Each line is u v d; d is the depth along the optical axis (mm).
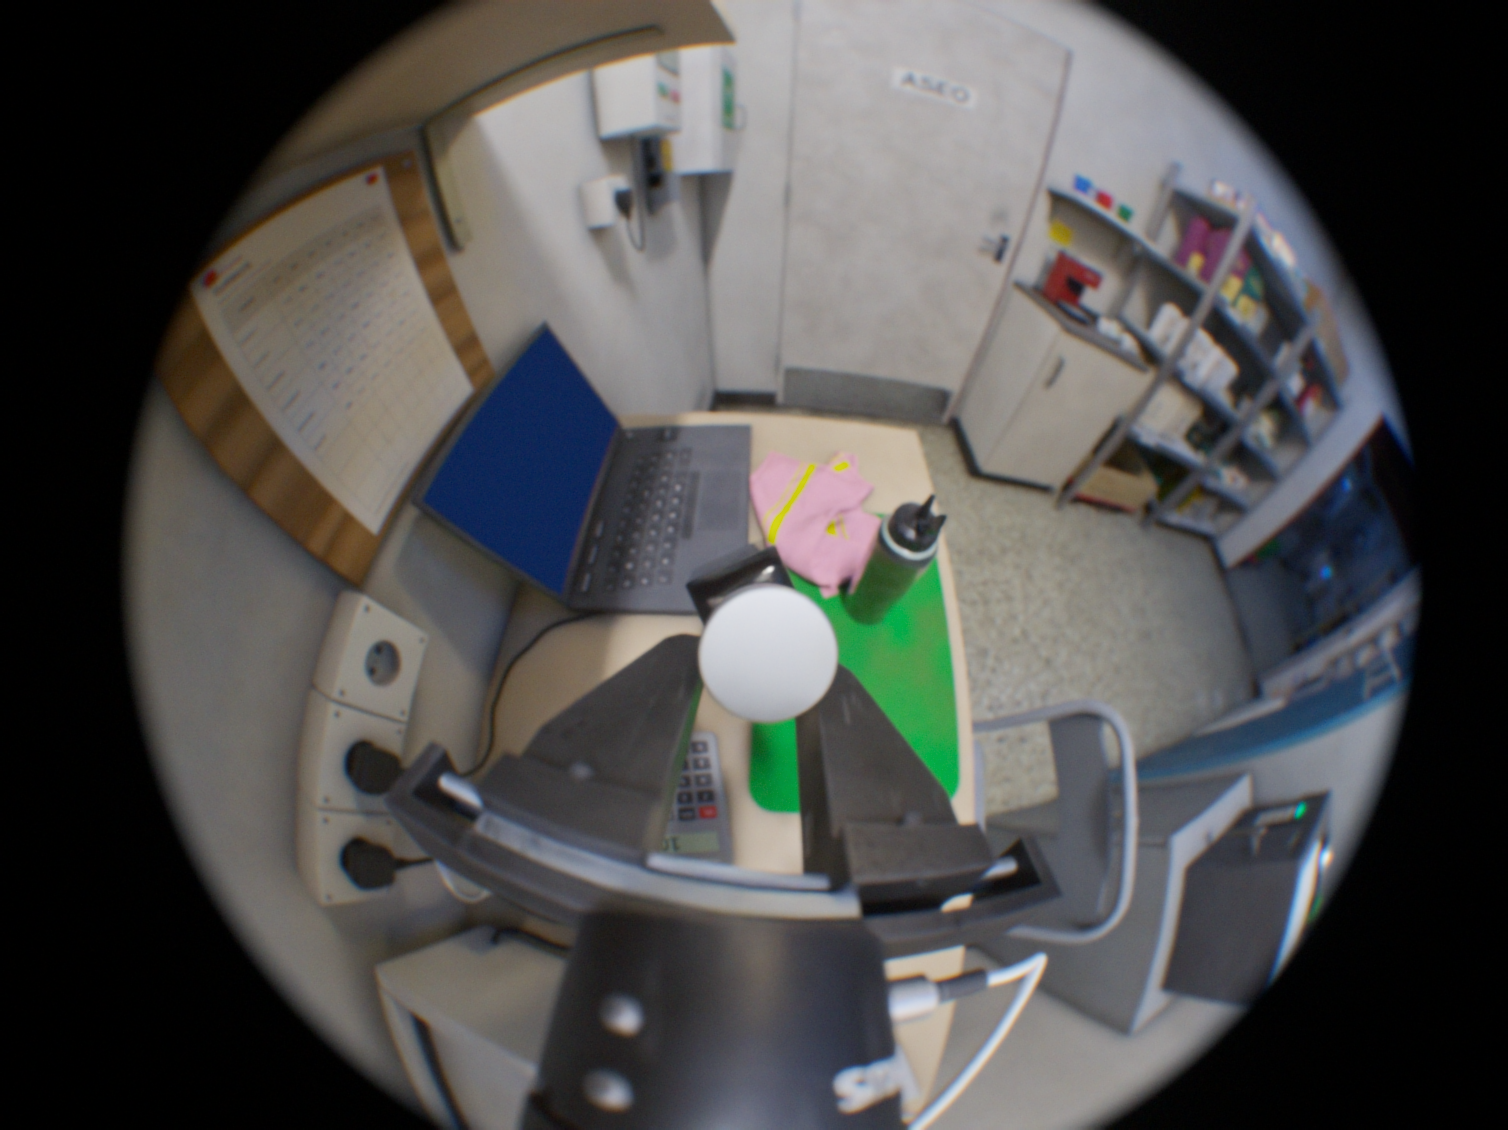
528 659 383
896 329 1345
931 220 883
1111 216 486
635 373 752
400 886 139
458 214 159
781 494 516
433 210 133
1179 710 985
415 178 84
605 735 75
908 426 1761
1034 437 1252
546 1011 111
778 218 962
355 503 161
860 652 404
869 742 92
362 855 91
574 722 76
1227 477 1038
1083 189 482
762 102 542
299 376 80
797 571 436
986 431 1416
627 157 395
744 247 1074
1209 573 1415
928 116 509
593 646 398
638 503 481
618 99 222
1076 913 249
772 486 523
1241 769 268
